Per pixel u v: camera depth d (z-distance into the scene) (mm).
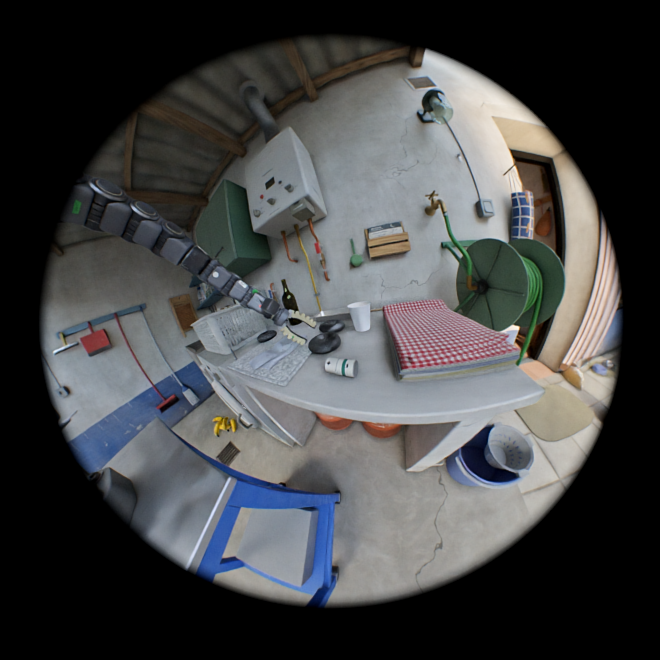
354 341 335
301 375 242
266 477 392
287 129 186
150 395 495
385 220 435
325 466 469
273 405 503
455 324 200
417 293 511
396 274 517
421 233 401
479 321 278
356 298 632
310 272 631
